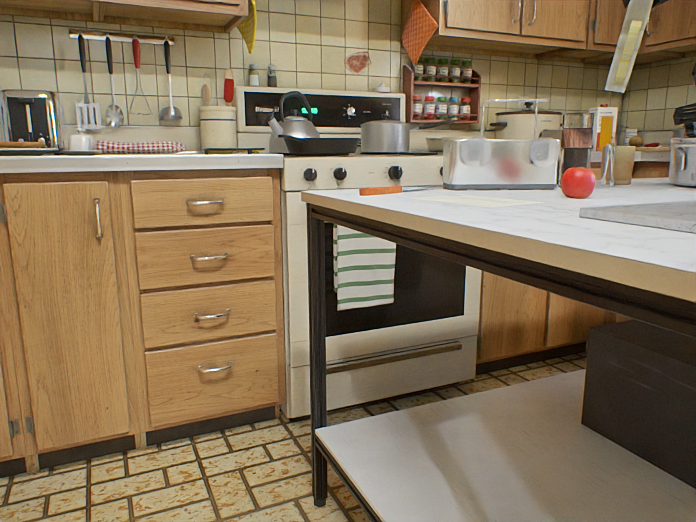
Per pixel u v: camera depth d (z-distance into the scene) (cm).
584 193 106.2
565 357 245.2
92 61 192.4
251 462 164.0
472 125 264.4
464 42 242.1
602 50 251.7
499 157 126.9
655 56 267.8
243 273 166.5
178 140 207.9
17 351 145.7
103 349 153.3
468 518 104.7
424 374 200.4
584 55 277.3
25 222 139.6
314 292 131.3
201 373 166.6
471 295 202.4
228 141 201.3
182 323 161.4
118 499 146.9
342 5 226.3
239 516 139.9
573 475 118.3
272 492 149.6
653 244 56.3
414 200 104.7
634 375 124.5
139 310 157.0
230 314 167.1
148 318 156.9
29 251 141.2
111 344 153.9
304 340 176.6
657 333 130.5
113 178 147.8
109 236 148.6
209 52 207.8
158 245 154.4
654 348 120.8
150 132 203.2
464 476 118.1
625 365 126.5
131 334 157.3
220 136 199.5
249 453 168.8
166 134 205.7
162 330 159.3
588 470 120.2
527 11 228.3
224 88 200.0
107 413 156.9
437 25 212.5
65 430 152.9
